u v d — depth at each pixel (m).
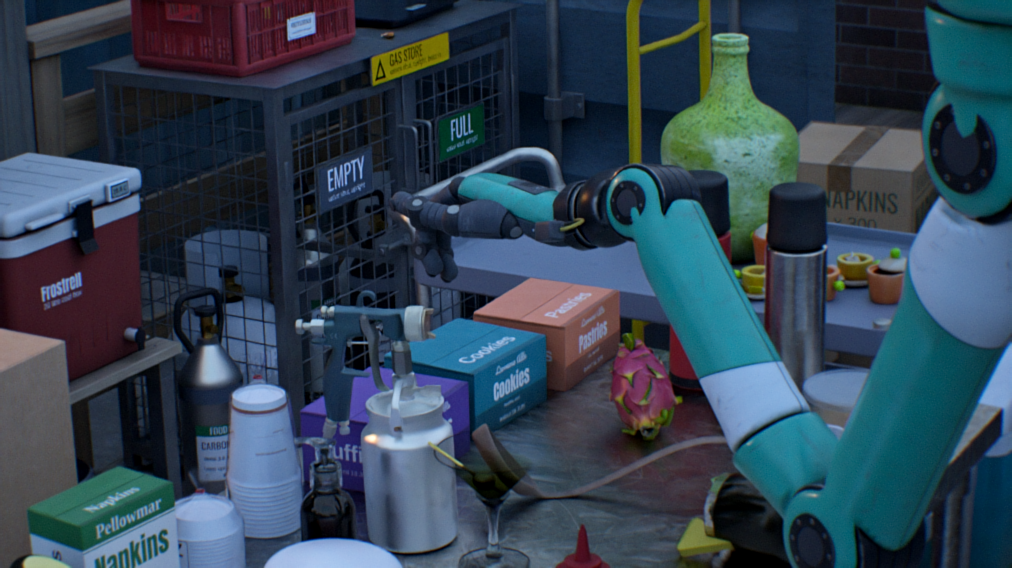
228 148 5.878
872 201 4.150
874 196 4.145
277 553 2.068
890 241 3.244
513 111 5.045
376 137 5.532
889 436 1.700
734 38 3.169
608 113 5.209
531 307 2.720
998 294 1.586
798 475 1.829
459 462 2.167
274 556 2.061
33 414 2.695
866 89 7.808
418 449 2.192
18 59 4.370
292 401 4.428
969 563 3.668
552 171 3.522
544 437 2.527
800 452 1.839
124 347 4.168
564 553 2.215
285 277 4.353
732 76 3.142
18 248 3.867
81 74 6.112
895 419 1.690
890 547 1.769
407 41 4.621
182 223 4.479
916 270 1.624
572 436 2.527
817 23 4.764
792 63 4.841
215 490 4.377
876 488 1.731
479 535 2.267
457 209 2.090
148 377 4.247
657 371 2.521
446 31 4.729
